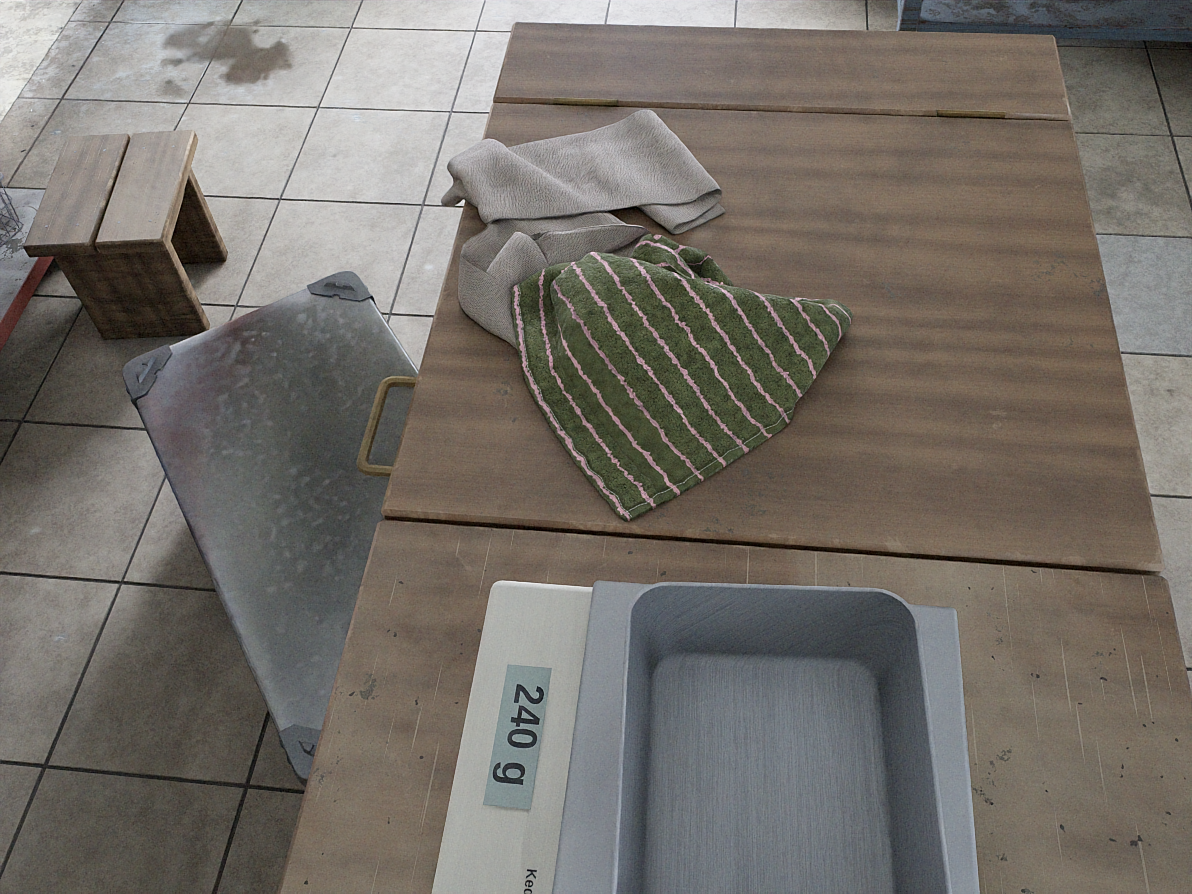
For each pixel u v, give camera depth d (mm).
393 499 927
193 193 2280
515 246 1051
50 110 2788
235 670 1858
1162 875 725
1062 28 2439
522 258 1048
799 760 675
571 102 1224
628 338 959
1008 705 797
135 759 1774
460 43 2872
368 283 2377
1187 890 718
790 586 664
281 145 2663
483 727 724
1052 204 1097
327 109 2736
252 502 1631
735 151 1166
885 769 665
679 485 917
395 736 805
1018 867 732
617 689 711
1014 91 1202
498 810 691
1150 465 2011
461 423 971
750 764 675
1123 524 880
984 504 897
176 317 2265
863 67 1239
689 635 702
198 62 2878
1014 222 1084
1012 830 746
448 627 855
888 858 638
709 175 1124
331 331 1823
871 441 939
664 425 942
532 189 1113
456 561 889
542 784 700
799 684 704
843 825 651
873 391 970
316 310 1853
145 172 2159
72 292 2403
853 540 883
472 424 970
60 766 1776
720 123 1194
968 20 2457
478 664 752
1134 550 866
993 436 936
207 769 1759
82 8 3051
